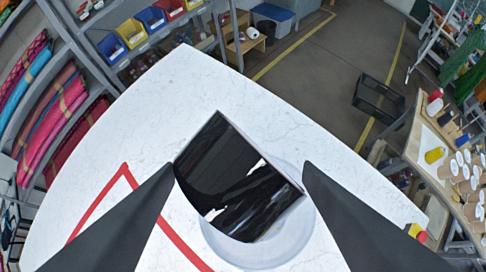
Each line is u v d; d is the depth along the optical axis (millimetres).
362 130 1465
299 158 512
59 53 500
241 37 1659
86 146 590
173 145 559
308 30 2119
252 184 94
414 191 922
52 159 897
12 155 526
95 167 546
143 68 1294
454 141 523
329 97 1635
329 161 499
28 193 579
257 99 607
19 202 503
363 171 475
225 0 1642
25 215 829
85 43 623
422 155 543
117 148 572
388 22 2316
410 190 983
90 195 499
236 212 95
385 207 420
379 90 1595
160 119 606
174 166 115
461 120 1327
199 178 99
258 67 1852
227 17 1565
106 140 592
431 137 569
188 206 476
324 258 387
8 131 368
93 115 1004
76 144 918
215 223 95
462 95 996
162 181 97
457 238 806
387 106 1545
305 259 393
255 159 94
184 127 583
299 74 1777
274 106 591
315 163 501
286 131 550
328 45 1970
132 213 62
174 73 698
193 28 1488
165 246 428
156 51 1379
